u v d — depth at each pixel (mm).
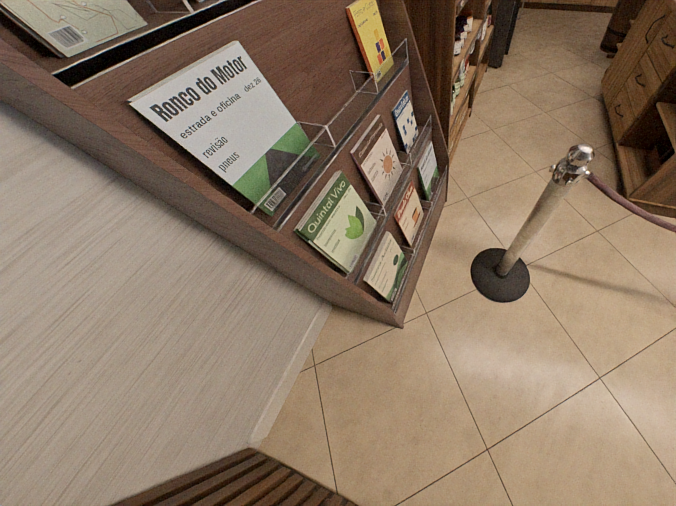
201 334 642
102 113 265
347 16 683
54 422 411
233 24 415
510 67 2778
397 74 896
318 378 1124
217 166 412
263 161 487
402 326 1189
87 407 450
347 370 1138
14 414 366
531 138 2033
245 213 412
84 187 386
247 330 792
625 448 934
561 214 1581
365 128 761
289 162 543
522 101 2360
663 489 863
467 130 2134
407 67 955
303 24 551
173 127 352
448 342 1185
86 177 386
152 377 550
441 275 1383
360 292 715
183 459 672
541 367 1106
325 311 1241
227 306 699
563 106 2284
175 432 632
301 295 1032
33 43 284
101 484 497
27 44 280
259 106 464
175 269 546
